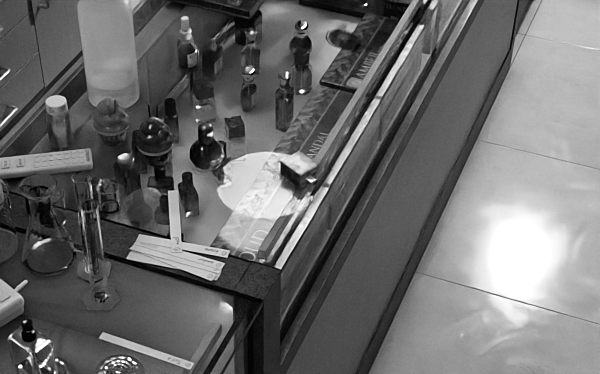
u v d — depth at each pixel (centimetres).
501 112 363.1
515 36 394.7
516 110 364.0
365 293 259.0
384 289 279.0
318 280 218.9
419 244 306.1
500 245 318.5
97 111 206.8
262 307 184.2
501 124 358.6
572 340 293.4
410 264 301.0
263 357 191.8
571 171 342.3
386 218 259.4
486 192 334.8
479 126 351.9
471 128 341.5
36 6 341.7
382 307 282.5
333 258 223.4
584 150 349.7
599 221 326.4
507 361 287.8
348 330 252.0
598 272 311.4
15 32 334.7
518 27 398.8
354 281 244.9
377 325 282.4
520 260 314.3
